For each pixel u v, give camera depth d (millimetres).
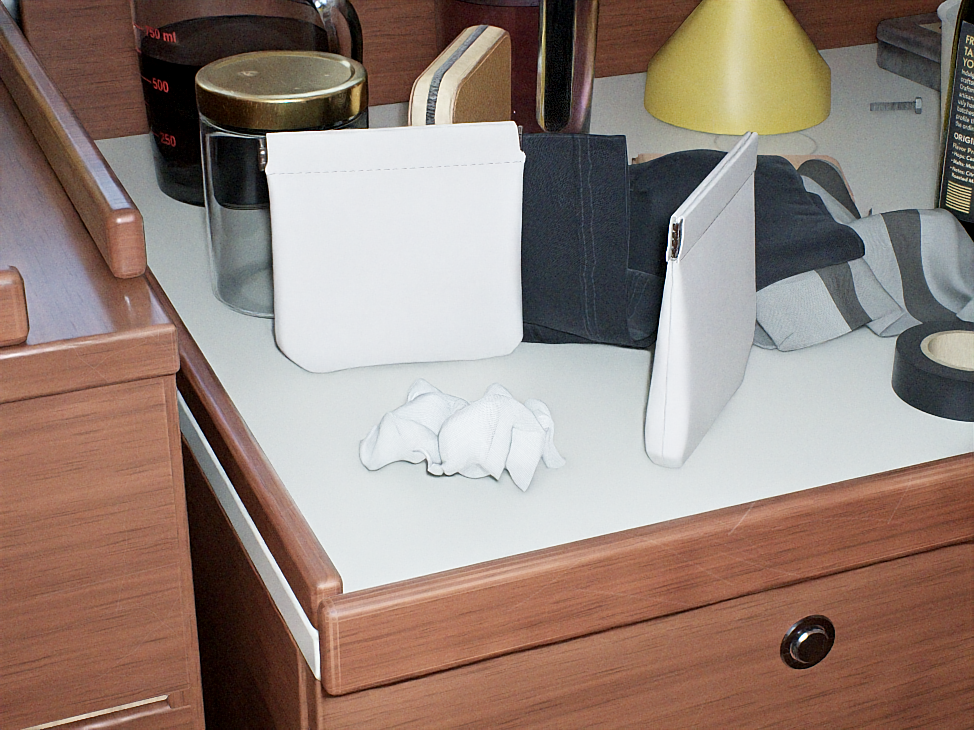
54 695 667
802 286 793
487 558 640
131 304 625
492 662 641
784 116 1068
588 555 613
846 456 710
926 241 834
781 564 650
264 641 675
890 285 819
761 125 1067
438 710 640
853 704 727
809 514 645
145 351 610
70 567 647
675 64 1084
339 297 759
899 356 753
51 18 1020
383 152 739
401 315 767
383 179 745
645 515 668
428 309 768
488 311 773
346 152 737
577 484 689
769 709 709
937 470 665
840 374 777
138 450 638
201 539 764
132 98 1058
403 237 754
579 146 751
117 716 685
